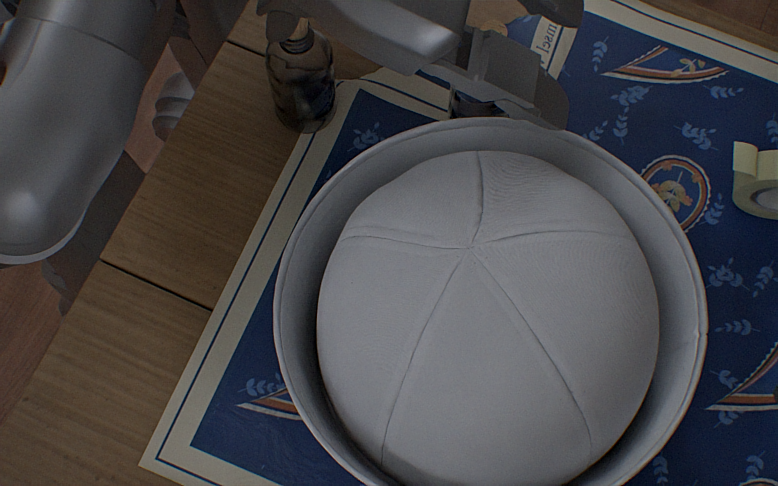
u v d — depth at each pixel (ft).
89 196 1.744
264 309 2.393
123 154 2.875
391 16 1.802
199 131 2.532
